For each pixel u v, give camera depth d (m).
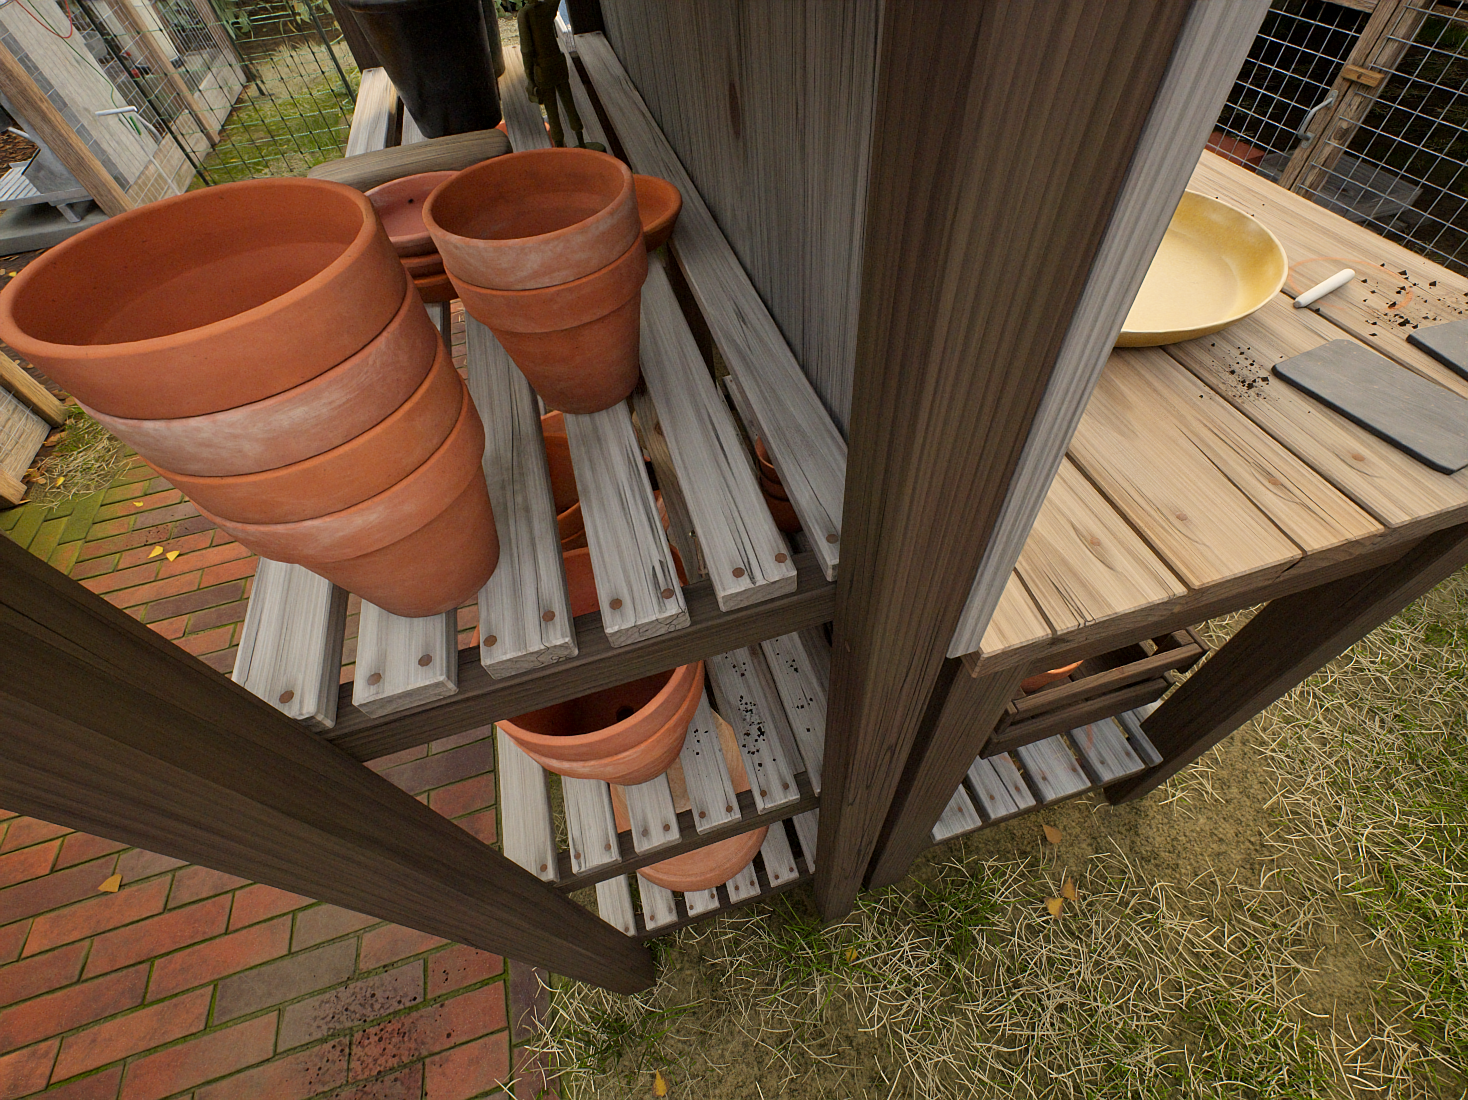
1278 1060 0.832
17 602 0.179
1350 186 2.039
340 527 0.237
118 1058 0.930
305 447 0.211
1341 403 0.429
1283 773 1.045
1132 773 0.891
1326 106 1.570
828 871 0.708
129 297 0.233
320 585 0.338
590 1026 0.880
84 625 0.197
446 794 1.125
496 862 0.461
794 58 0.313
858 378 0.223
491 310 0.332
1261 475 0.402
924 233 0.156
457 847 0.405
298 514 0.228
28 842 1.129
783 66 0.329
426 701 0.309
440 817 0.393
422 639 0.312
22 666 0.176
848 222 0.303
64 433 1.831
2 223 2.602
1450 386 0.438
